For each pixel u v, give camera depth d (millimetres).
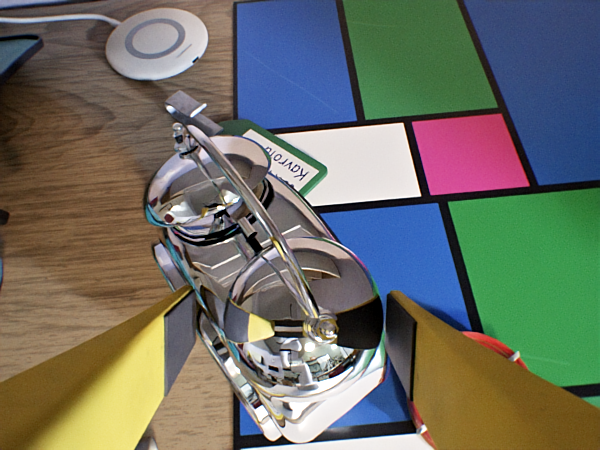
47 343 285
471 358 93
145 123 372
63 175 350
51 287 304
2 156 363
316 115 366
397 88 376
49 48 425
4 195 343
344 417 254
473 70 381
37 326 291
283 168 327
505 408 73
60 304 297
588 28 400
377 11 426
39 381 76
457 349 98
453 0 428
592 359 262
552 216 309
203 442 252
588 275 287
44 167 355
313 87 381
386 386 261
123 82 398
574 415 69
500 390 78
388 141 349
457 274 292
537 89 367
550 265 292
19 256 317
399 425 250
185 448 251
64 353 89
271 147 340
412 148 344
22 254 317
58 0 471
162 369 122
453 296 285
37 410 66
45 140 369
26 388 73
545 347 267
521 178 326
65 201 338
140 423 105
